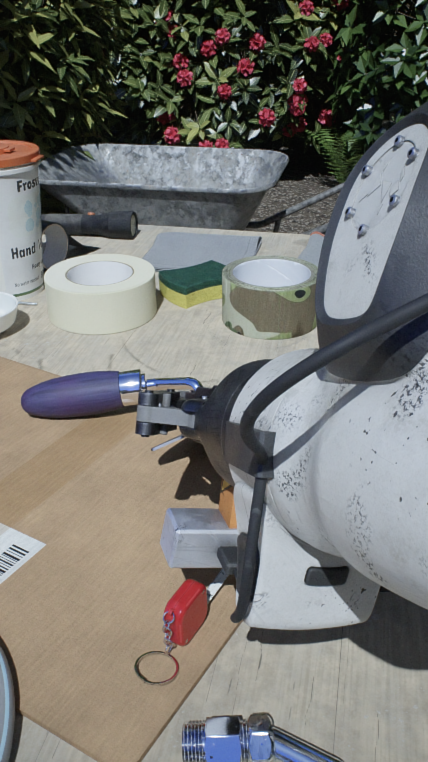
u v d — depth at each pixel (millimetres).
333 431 244
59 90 2704
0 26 2417
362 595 334
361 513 223
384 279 219
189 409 398
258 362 379
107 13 3015
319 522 265
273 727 365
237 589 334
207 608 438
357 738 379
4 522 524
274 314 782
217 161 2904
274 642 434
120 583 470
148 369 738
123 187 2406
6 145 849
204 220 2465
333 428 245
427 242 213
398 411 218
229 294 800
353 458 228
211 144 4326
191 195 2393
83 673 410
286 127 4511
